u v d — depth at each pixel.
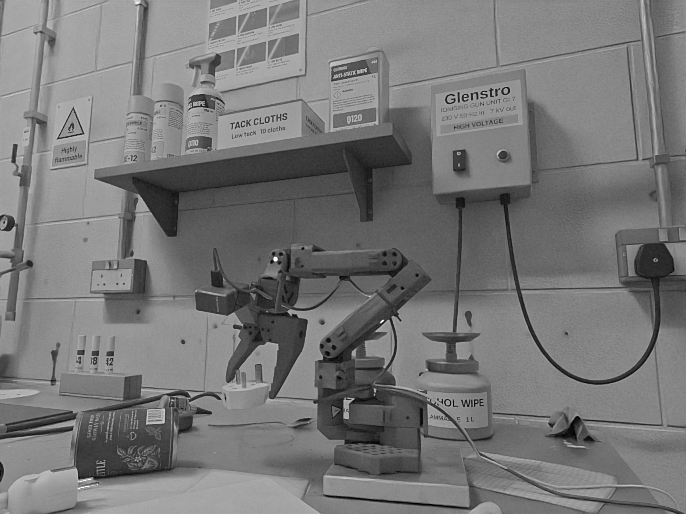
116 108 1.289
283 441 0.630
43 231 1.329
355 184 0.899
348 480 0.426
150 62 1.265
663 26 0.809
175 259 1.137
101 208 1.256
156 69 1.253
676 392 0.730
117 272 1.145
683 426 0.720
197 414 0.811
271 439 0.640
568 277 0.809
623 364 0.761
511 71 0.812
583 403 0.774
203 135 1.011
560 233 0.824
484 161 0.808
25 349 1.289
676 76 0.791
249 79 1.126
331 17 1.068
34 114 1.352
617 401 0.757
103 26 1.358
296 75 1.078
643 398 0.745
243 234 1.074
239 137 0.943
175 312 1.115
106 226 1.240
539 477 0.485
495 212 0.871
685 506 0.706
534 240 0.838
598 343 0.779
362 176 0.945
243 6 1.166
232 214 1.093
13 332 1.317
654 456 0.729
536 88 0.875
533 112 0.867
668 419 0.729
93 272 1.176
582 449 0.600
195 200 1.140
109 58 1.329
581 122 0.837
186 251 1.128
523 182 0.779
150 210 1.084
